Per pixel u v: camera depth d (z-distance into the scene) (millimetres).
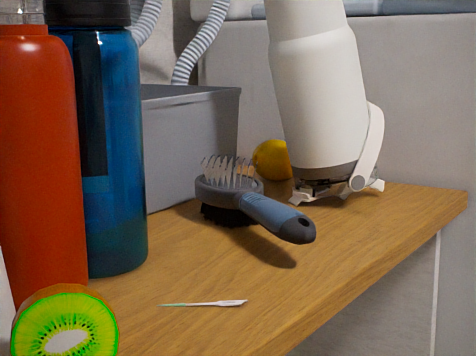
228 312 432
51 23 452
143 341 393
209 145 735
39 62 388
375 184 721
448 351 817
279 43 649
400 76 783
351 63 648
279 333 405
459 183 768
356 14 833
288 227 502
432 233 651
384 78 795
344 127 654
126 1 475
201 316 426
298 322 425
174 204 700
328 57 634
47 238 409
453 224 782
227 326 411
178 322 418
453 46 741
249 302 447
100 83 458
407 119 788
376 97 805
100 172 470
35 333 327
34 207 401
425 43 758
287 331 413
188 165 708
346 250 551
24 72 383
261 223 544
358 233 597
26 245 404
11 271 407
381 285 812
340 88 644
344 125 654
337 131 654
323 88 641
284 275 496
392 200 713
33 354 329
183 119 688
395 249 565
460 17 734
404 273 791
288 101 662
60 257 417
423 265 775
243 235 598
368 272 518
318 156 664
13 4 386
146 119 639
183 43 1022
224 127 754
